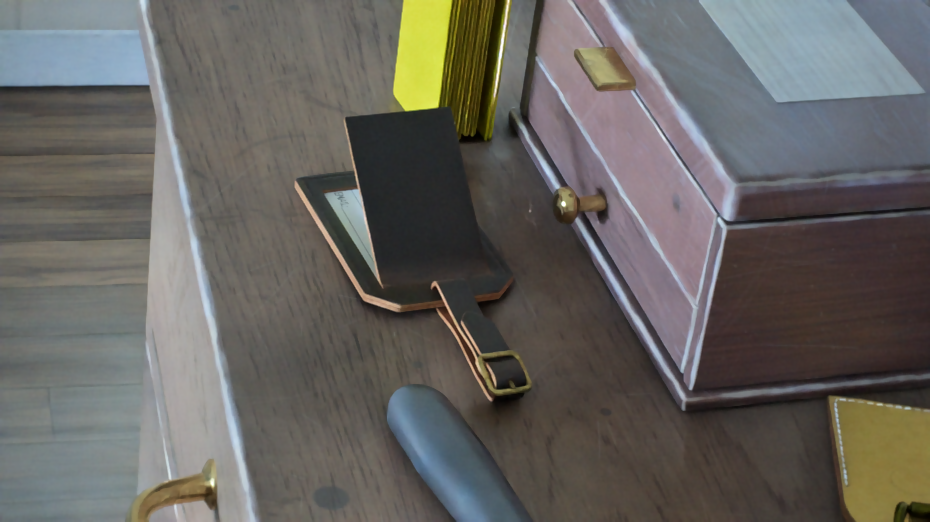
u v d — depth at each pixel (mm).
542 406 988
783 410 1005
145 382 1366
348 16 1245
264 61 1196
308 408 968
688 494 952
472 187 1122
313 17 1240
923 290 1001
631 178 1037
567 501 939
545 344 1024
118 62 2727
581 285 1065
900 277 993
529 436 970
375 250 1041
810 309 988
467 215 1061
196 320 1139
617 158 1051
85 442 2212
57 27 2698
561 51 1108
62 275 2427
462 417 952
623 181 1046
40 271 2428
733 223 950
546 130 1135
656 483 955
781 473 970
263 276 1042
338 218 1077
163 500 1077
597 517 933
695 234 975
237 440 948
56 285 2411
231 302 1023
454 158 1067
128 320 2376
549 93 1127
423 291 1035
